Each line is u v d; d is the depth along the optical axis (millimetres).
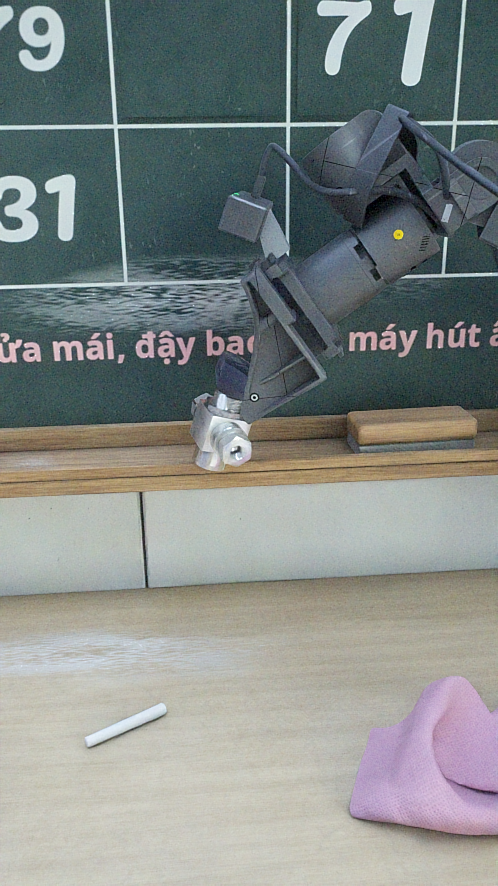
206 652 795
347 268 621
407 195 599
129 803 618
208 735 686
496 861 565
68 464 786
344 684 747
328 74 720
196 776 643
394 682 749
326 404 837
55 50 694
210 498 880
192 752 668
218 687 745
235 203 577
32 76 700
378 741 671
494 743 627
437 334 820
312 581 919
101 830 594
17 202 737
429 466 778
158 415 825
